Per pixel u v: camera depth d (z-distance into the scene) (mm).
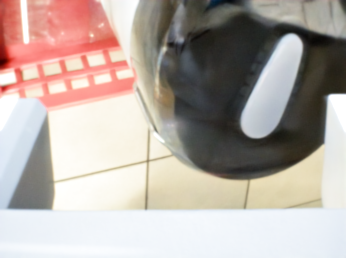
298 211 85
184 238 82
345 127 133
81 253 80
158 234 83
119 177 1991
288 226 83
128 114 1868
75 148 1878
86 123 1841
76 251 80
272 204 2277
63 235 83
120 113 1857
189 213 86
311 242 81
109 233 83
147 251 80
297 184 2258
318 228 83
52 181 153
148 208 2103
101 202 2027
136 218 85
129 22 234
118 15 243
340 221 84
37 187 138
